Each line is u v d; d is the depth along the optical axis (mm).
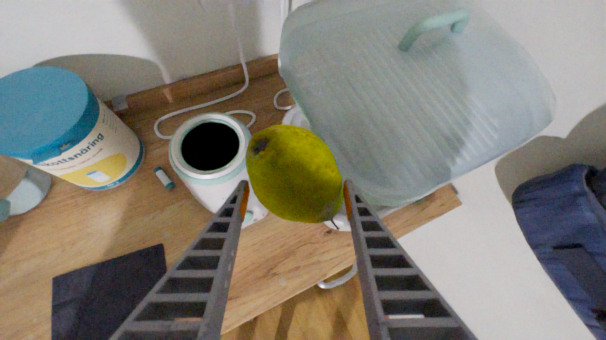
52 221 414
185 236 422
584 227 277
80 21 348
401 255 124
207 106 528
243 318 383
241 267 411
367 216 143
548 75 311
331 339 1128
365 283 118
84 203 430
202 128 359
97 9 345
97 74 421
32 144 297
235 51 502
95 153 362
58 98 325
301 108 295
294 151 139
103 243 407
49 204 424
